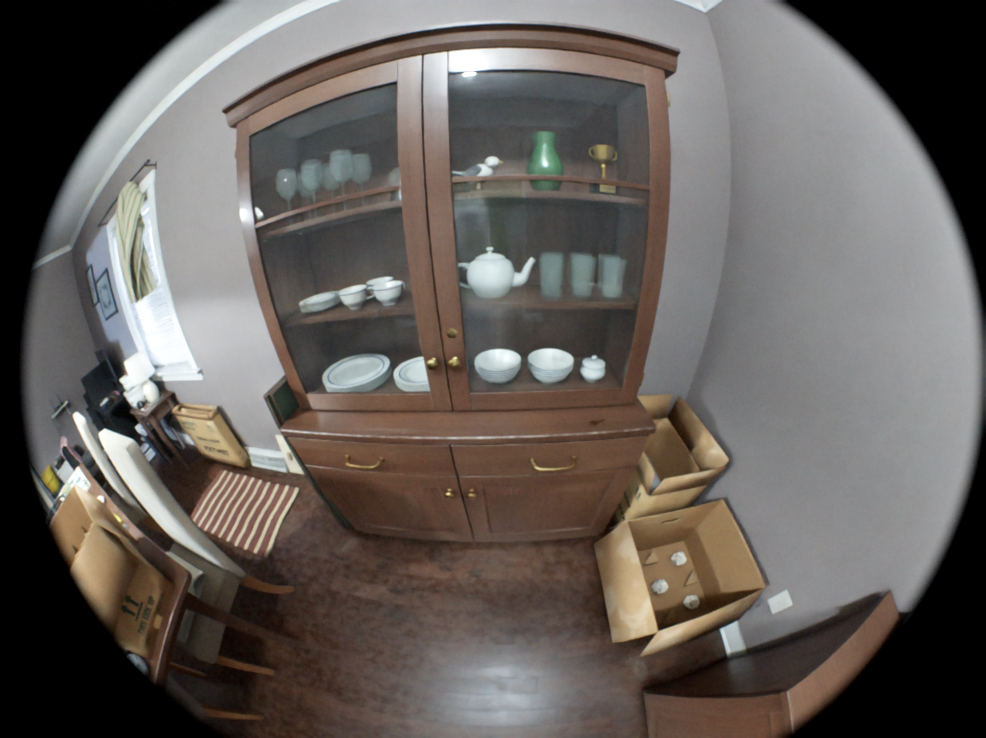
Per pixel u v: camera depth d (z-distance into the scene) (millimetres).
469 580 1045
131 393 957
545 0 353
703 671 451
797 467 576
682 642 540
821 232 422
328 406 877
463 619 871
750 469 810
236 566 590
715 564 820
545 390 849
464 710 481
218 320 1039
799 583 395
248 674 342
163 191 573
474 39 316
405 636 773
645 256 628
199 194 666
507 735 374
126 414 1367
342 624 767
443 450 815
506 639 788
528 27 286
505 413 873
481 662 691
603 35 284
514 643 770
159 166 470
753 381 835
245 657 420
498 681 611
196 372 1157
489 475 880
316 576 959
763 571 582
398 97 407
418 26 427
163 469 1268
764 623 443
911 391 187
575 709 466
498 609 917
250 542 1015
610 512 1047
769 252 670
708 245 909
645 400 1294
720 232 873
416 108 429
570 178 534
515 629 829
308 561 1023
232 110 301
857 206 256
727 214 826
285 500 1331
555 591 982
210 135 508
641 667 588
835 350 454
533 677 623
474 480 895
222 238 819
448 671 645
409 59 345
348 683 509
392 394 849
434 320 721
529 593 982
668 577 948
